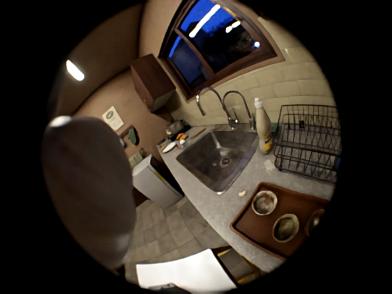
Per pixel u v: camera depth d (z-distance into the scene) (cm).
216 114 79.0
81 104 82.4
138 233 96.8
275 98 29.7
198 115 104.0
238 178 29.5
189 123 137.3
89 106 95.5
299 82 12.6
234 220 16.4
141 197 174.5
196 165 79.6
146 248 65.8
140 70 75.1
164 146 123.8
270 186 17.6
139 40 61.5
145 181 113.6
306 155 13.9
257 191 19.7
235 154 64.3
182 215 110.4
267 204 14.8
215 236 63.7
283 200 12.3
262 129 24.6
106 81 103.0
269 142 26.4
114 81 112.5
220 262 10.6
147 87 84.2
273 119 37.9
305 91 12.1
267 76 25.5
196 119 113.3
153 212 137.6
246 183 25.7
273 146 29.0
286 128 29.3
